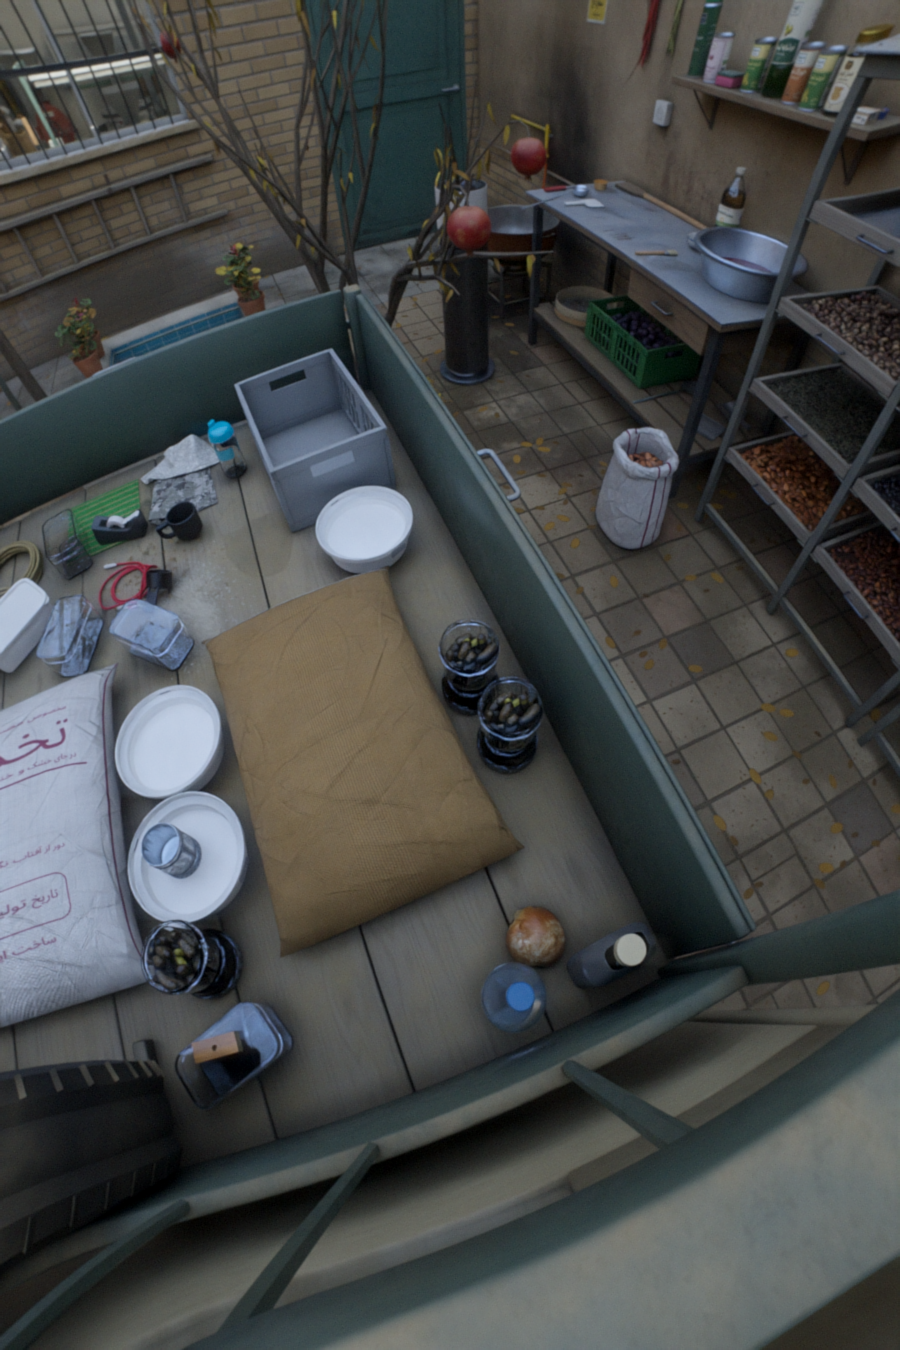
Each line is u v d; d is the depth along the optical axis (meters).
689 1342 0.122
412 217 3.880
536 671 1.087
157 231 3.257
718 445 2.241
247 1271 0.467
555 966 0.913
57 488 1.564
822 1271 0.127
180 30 2.514
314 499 1.365
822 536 1.705
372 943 0.950
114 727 1.187
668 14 1.814
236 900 0.997
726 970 0.600
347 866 0.890
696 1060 0.622
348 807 0.919
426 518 1.411
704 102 1.821
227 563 1.389
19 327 3.340
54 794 0.960
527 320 3.212
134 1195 0.538
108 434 1.509
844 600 2.102
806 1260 0.128
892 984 1.432
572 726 0.991
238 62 2.686
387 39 2.835
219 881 0.971
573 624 0.859
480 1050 0.858
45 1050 0.869
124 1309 0.472
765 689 1.940
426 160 3.533
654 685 1.979
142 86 4.164
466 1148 0.701
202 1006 0.909
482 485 1.017
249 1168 0.587
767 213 1.803
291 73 2.812
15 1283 0.469
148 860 0.917
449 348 2.784
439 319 3.273
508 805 1.052
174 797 1.012
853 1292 0.185
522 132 3.006
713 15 1.579
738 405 1.830
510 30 2.662
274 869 0.906
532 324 2.951
